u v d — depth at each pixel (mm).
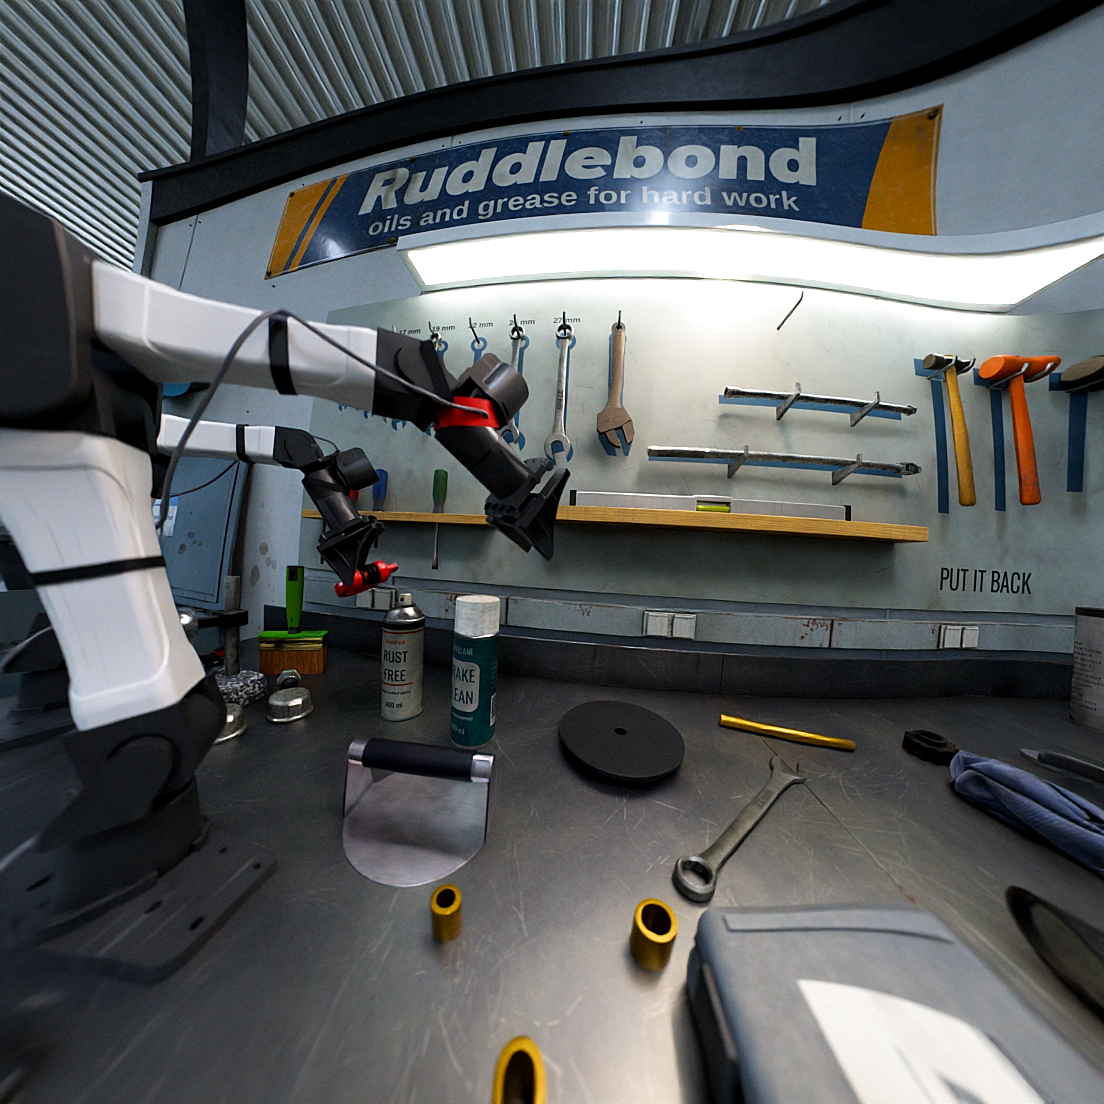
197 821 180
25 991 124
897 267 484
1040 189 521
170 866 159
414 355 244
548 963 151
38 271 116
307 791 270
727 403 597
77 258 124
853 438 561
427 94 703
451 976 140
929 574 536
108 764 134
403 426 690
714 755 381
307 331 207
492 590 683
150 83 1982
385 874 199
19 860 159
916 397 540
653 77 620
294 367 205
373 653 671
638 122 647
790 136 589
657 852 238
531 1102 97
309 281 770
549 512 368
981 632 502
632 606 617
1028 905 154
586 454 634
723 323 598
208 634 672
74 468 132
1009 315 525
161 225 891
